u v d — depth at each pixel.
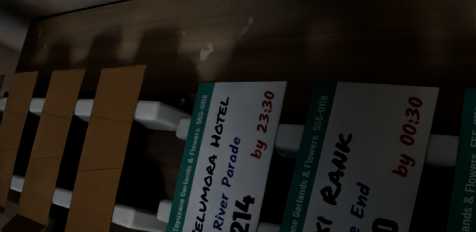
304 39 0.306
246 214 0.243
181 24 0.375
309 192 0.226
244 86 0.263
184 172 0.273
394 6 0.276
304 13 0.310
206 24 0.359
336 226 0.215
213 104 0.272
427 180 0.231
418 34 0.264
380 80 0.270
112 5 0.439
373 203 0.208
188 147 0.276
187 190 0.269
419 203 0.230
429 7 0.263
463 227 0.185
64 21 0.486
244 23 0.337
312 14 0.307
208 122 0.271
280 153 0.260
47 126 0.371
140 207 0.324
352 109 0.224
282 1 0.323
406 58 0.264
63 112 0.361
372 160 0.213
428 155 0.201
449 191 0.224
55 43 0.486
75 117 0.369
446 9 0.258
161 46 0.383
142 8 0.410
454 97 0.245
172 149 0.330
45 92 0.449
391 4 0.277
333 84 0.232
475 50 0.244
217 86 0.274
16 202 0.437
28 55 0.517
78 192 0.327
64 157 0.404
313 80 0.295
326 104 0.232
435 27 0.259
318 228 0.220
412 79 0.260
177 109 0.314
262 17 0.329
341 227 0.214
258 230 0.238
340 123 0.226
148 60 0.388
